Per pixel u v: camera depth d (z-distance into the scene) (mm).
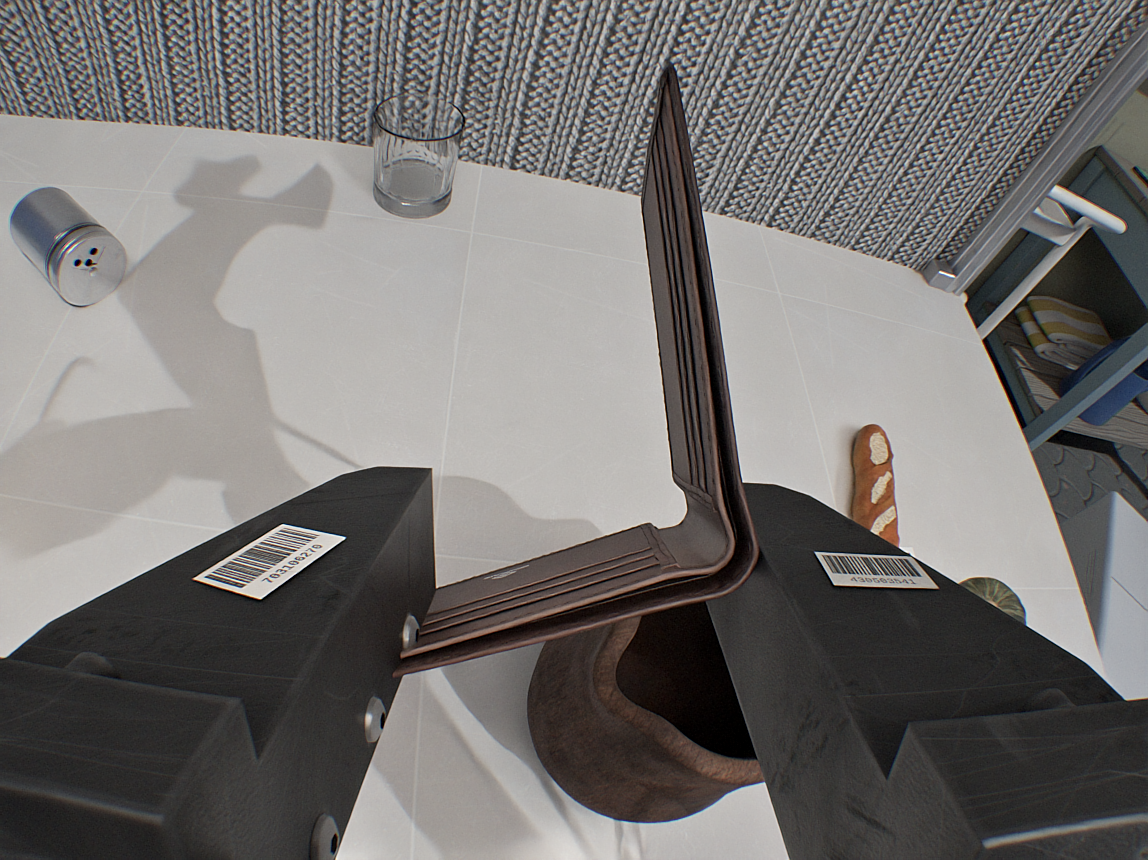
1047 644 66
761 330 641
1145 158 1368
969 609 74
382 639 85
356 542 85
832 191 705
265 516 91
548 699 301
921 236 756
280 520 90
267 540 83
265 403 454
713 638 363
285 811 51
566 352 556
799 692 70
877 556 88
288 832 51
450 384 507
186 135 593
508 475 476
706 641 371
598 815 362
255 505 412
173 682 54
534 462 488
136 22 495
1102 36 508
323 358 489
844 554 88
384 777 344
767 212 734
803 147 657
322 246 553
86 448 395
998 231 705
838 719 59
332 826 59
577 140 654
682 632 383
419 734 363
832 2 518
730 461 91
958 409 666
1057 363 1720
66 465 384
